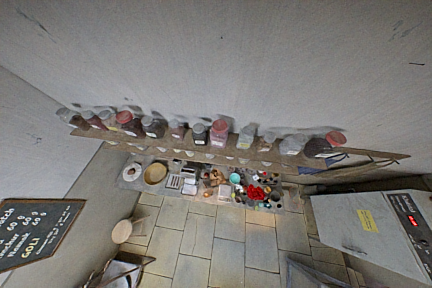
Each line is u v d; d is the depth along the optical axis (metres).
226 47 0.491
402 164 1.118
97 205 1.505
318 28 0.403
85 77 0.747
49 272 1.128
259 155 0.945
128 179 1.637
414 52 0.421
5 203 0.836
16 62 0.723
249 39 0.457
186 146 0.989
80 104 1.025
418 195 0.955
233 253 1.907
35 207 0.980
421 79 0.490
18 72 0.796
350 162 1.239
